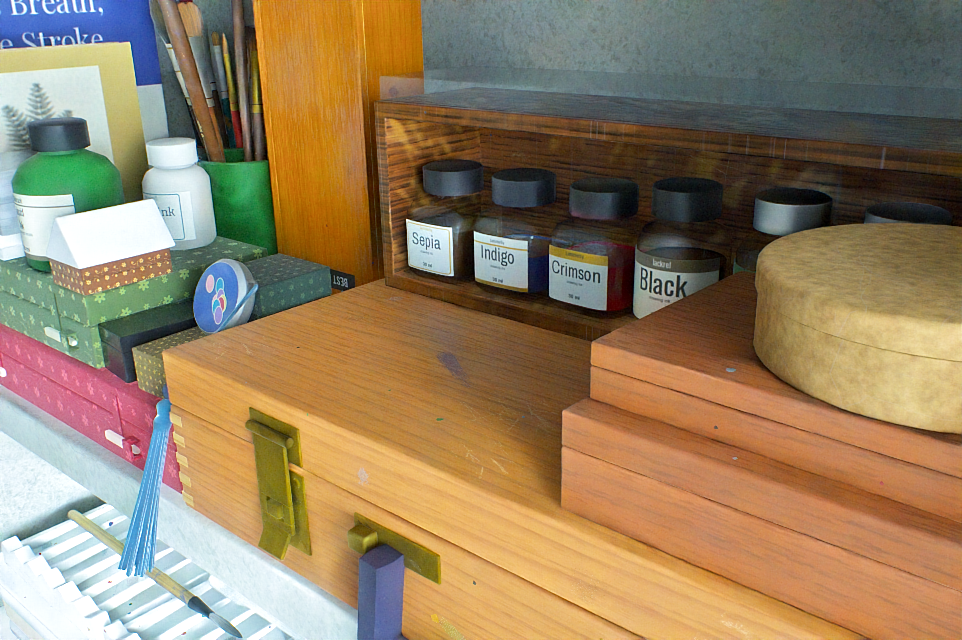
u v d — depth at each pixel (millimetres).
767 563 234
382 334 423
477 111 415
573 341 409
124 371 467
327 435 341
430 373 379
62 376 507
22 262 538
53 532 765
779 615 230
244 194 608
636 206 410
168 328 476
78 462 505
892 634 216
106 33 679
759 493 230
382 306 461
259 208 614
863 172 378
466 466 305
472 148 510
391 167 466
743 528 236
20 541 750
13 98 600
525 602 292
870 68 456
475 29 615
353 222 561
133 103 663
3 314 552
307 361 395
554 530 273
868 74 457
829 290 223
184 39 570
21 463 787
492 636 308
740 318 282
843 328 214
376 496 330
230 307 450
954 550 200
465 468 304
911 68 443
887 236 268
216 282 461
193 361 398
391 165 466
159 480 431
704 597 242
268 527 379
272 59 570
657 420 258
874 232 272
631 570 257
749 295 303
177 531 444
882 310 209
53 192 497
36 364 529
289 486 363
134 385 467
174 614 668
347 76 528
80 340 490
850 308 212
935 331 201
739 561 240
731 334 270
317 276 481
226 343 417
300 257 608
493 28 605
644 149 445
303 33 543
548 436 324
